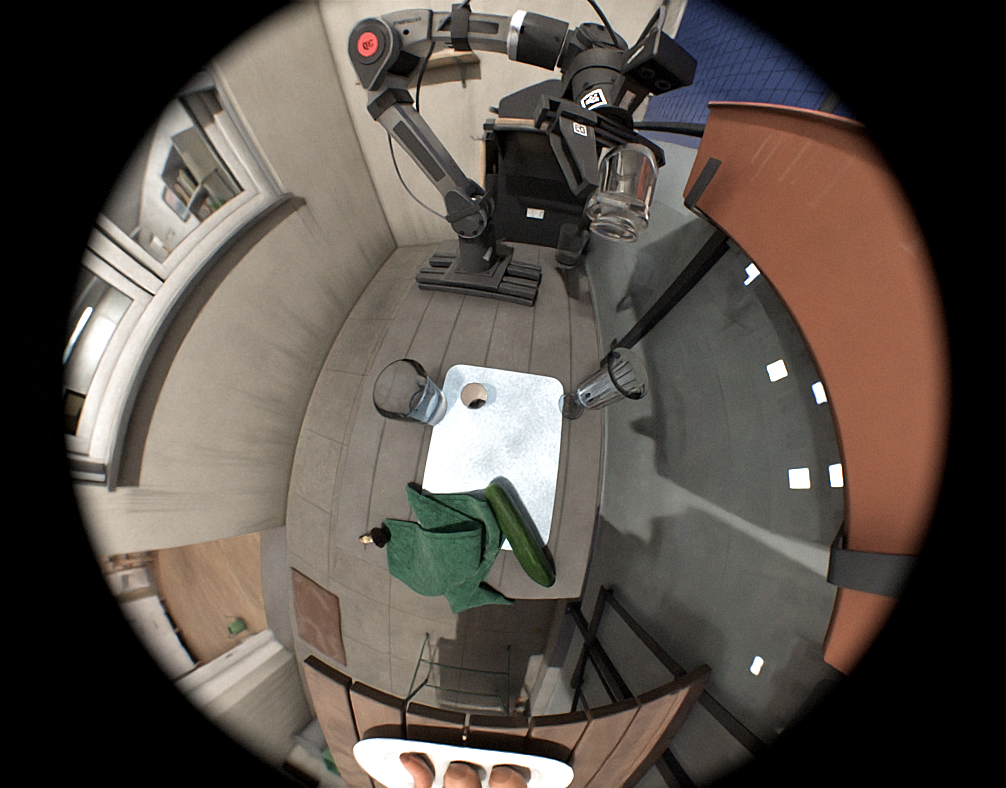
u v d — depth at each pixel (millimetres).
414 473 271
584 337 374
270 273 426
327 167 406
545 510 258
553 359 351
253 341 434
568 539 245
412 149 132
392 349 344
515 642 477
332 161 406
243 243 246
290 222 408
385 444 282
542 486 271
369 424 291
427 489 260
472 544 197
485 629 505
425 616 509
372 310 1074
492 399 315
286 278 520
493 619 531
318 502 650
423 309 381
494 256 373
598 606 336
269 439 552
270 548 467
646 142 72
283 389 641
